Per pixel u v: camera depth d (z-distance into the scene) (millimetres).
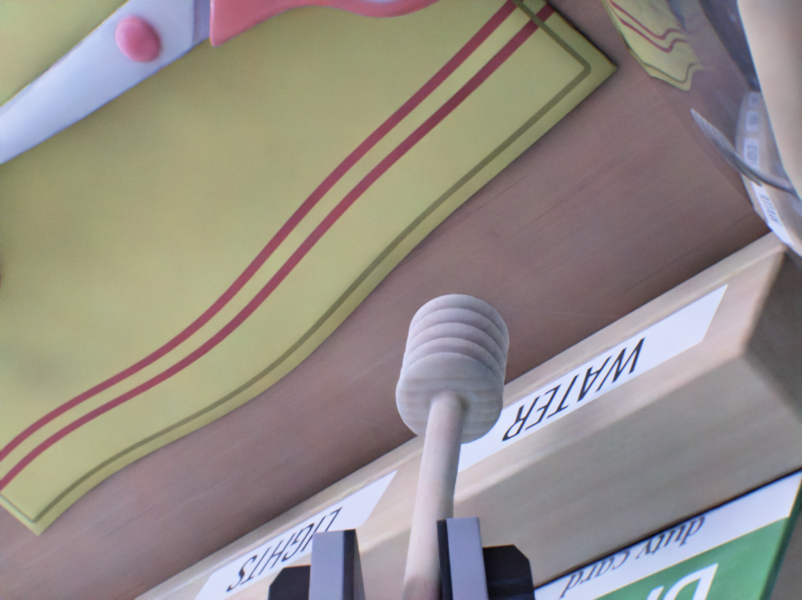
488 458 356
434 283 384
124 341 436
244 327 415
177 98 382
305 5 341
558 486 339
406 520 365
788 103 97
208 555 475
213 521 466
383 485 397
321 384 418
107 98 381
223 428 442
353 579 246
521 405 368
